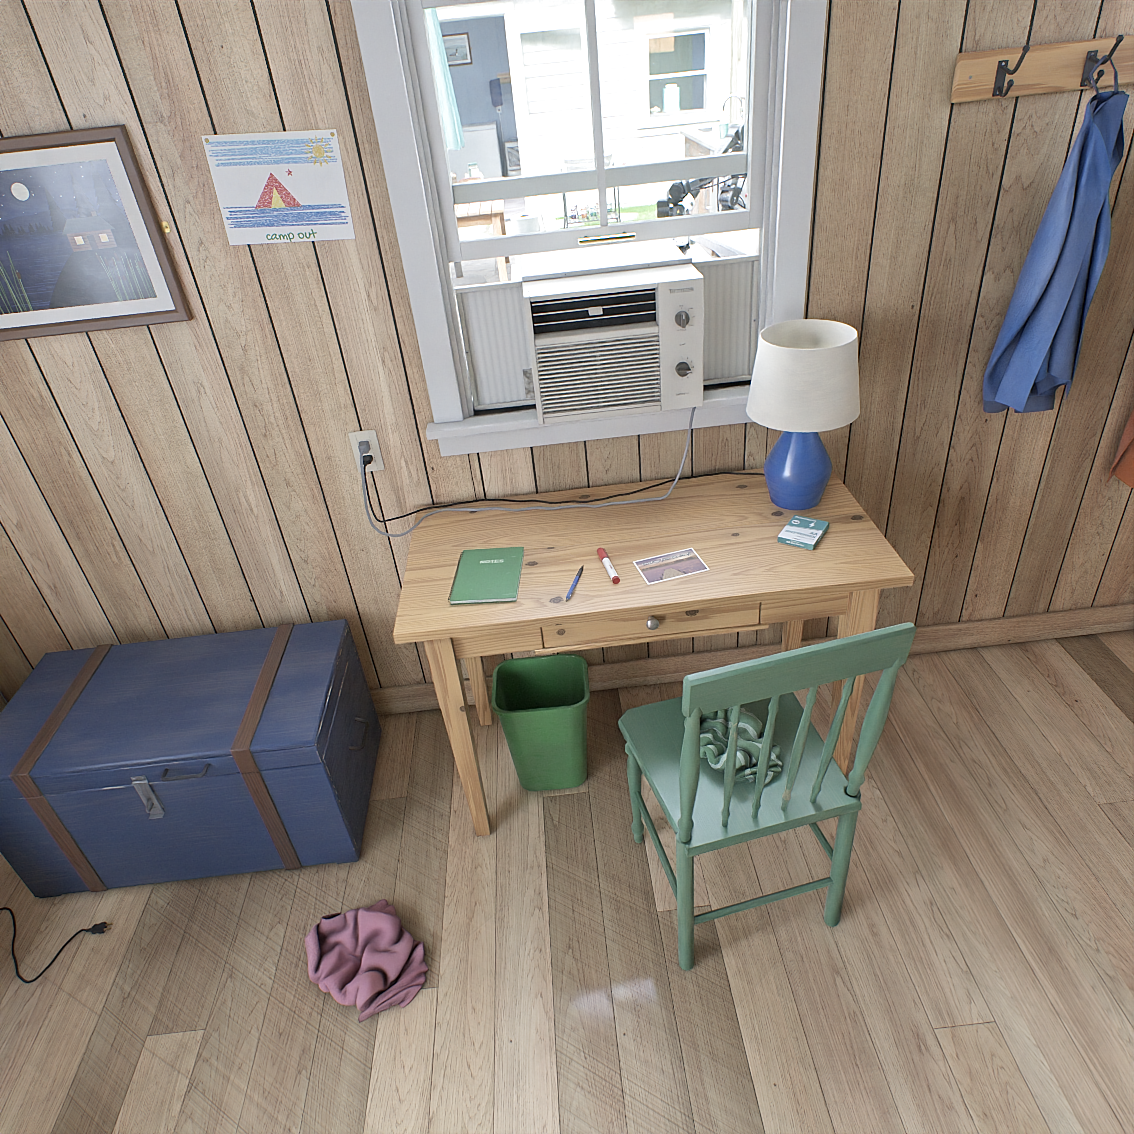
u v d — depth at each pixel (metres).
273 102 1.634
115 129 1.624
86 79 1.591
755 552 1.822
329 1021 1.769
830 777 1.644
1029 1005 1.665
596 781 2.268
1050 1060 1.577
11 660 2.365
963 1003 1.680
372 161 1.706
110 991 1.875
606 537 1.934
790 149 1.734
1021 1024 1.636
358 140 1.683
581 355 1.867
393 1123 1.588
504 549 1.908
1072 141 1.779
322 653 2.126
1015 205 1.847
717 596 1.696
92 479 2.066
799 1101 1.557
